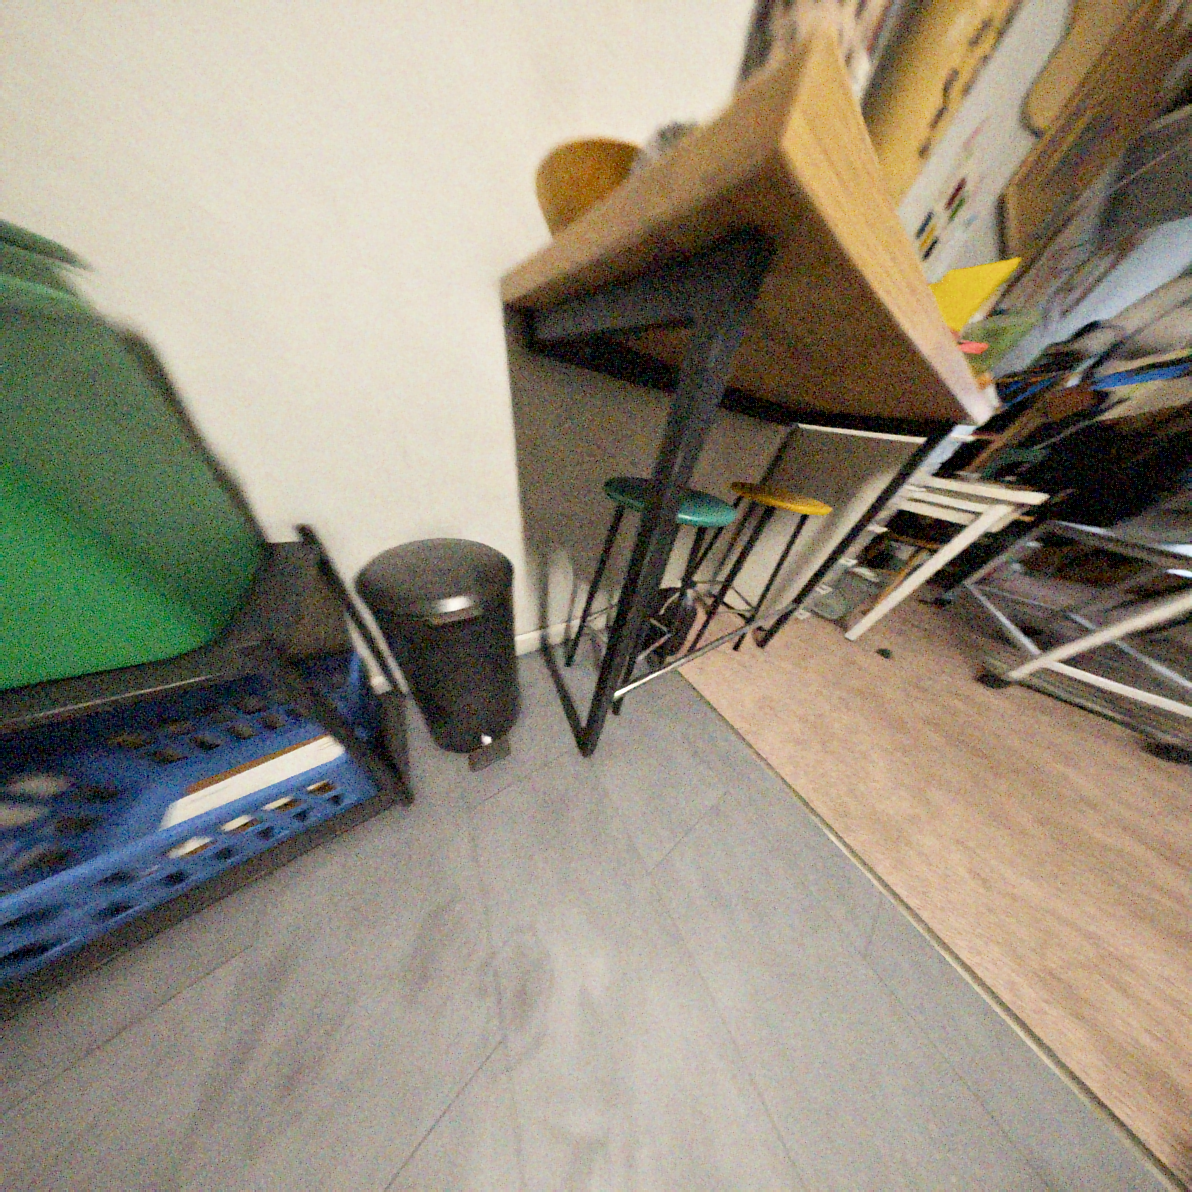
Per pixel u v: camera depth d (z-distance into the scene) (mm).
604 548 647
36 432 195
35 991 379
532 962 446
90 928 386
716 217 171
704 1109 388
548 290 329
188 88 265
